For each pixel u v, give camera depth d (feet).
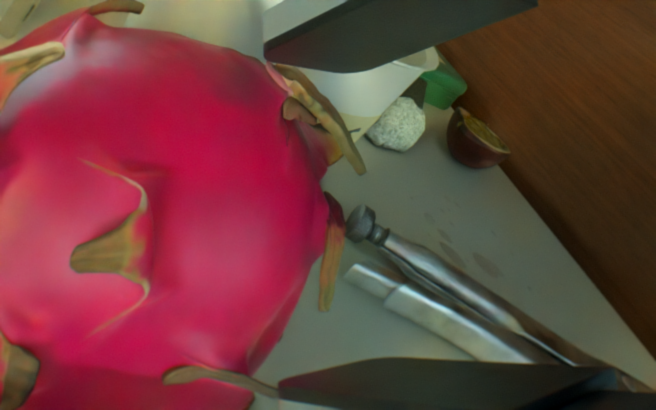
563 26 1.833
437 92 1.748
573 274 1.341
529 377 0.223
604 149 1.585
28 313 0.306
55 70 0.374
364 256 0.905
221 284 0.360
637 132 1.538
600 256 1.482
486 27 2.061
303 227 0.424
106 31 0.437
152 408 0.352
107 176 0.328
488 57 2.003
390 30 0.295
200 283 0.351
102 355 0.325
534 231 1.421
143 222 0.310
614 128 1.588
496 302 0.910
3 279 0.303
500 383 0.219
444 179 1.357
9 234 0.309
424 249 0.913
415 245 0.916
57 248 0.314
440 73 1.716
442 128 1.659
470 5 0.274
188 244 0.347
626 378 0.935
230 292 0.365
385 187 1.144
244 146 0.396
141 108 0.369
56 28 0.422
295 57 0.321
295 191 0.420
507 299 1.058
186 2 0.726
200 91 0.401
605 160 1.571
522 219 1.440
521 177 1.736
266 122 0.423
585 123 1.655
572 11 1.830
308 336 0.694
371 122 0.825
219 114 0.397
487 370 0.244
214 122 0.391
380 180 1.157
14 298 0.304
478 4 0.273
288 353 0.654
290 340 0.672
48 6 0.954
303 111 0.460
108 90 0.370
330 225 0.460
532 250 1.316
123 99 0.369
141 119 0.363
